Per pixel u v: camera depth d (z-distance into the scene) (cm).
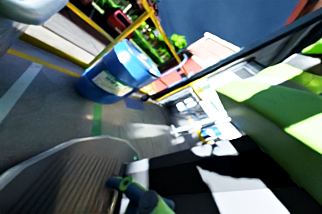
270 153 25.3
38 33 214.1
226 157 33.8
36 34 208.6
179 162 40.9
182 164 39.8
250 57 171.5
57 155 38.9
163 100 234.1
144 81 86.4
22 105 56.2
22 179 30.1
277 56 211.2
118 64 70.4
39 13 24.1
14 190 28.1
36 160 34.3
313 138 10.3
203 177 33.0
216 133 352.5
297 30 145.6
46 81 73.9
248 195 25.3
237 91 22.0
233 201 25.9
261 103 16.1
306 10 186.2
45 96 67.6
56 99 71.7
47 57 86.5
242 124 30.4
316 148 9.9
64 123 66.6
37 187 31.2
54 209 31.1
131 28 89.7
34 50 81.3
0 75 56.7
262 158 29.0
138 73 75.4
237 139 36.1
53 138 57.9
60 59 96.0
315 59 23.0
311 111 11.9
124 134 100.8
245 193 25.8
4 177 28.4
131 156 64.8
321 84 20.4
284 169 24.2
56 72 84.5
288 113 13.0
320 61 22.6
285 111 13.3
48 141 55.5
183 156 42.1
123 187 11.2
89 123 79.7
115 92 88.9
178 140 198.7
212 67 176.4
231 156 33.3
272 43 155.6
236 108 24.2
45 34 227.4
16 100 55.6
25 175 30.9
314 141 10.1
